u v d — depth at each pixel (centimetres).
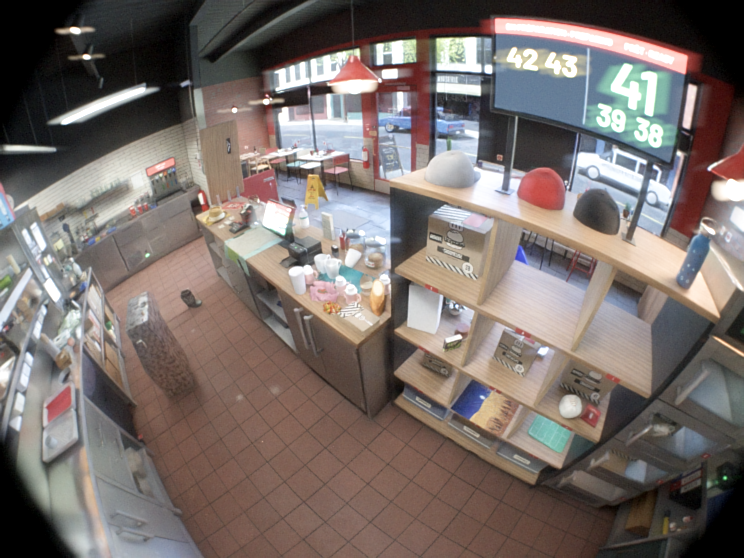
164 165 361.1
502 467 145.4
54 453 52.8
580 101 57.3
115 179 307.8
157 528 74.9
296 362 235.5
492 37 62.8
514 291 110.4
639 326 87.0
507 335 118.0
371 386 167.6
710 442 43.2
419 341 142.2
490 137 358.3
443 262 123.9
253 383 215.6
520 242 391.5
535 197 84.2
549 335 90.0
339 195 548.9
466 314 156.2
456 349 136.8
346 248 203.8
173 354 190.0
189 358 231.7
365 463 164.7
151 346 166.3
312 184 483.8
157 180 357.8
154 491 109.2
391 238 117.6
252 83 593.0
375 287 150.2
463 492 142.7
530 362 113.3
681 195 189.1
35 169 168.2
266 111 669.0
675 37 97.3
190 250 405.7
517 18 53.0
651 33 115.8
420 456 167.6
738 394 38.8
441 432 172.4
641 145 49.9
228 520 118.8
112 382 152.7
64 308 151.1
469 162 95.0
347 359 156.6
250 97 612.4
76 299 162.7
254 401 201.5
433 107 392.0
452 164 93.5
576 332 87.1
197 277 342.3
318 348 180.9
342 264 189.8
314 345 165.8
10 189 138.7
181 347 228.9
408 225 120.5
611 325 90.0
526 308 102.0
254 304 249.4
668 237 224.7
